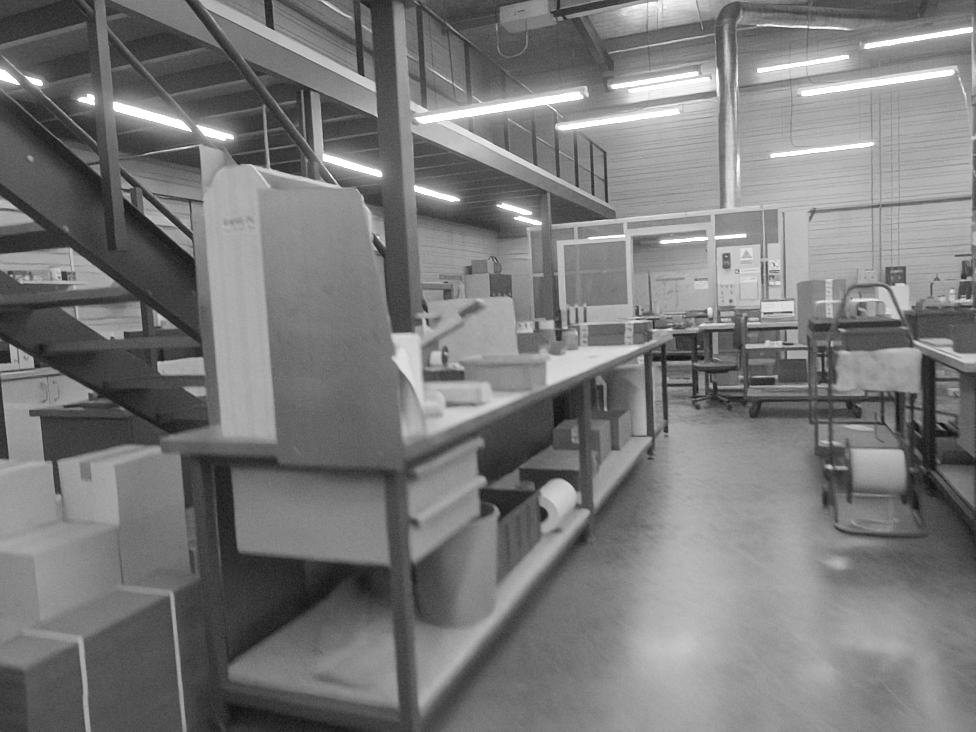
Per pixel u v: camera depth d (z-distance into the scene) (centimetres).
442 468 203.3
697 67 1216.6
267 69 465.4
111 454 253.3
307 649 225.1
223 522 227.3
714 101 1380.3
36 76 474.1
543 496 324.5
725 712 209.4
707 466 510.8
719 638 254.6
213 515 207.2
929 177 1265.5
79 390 557.6
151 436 399.7
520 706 218.2
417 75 1224.0
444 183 976.4
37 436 525.4
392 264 344.8
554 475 399.2
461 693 227.3
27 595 213.1
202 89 524.2
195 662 217.0
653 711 211.8
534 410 528.6
